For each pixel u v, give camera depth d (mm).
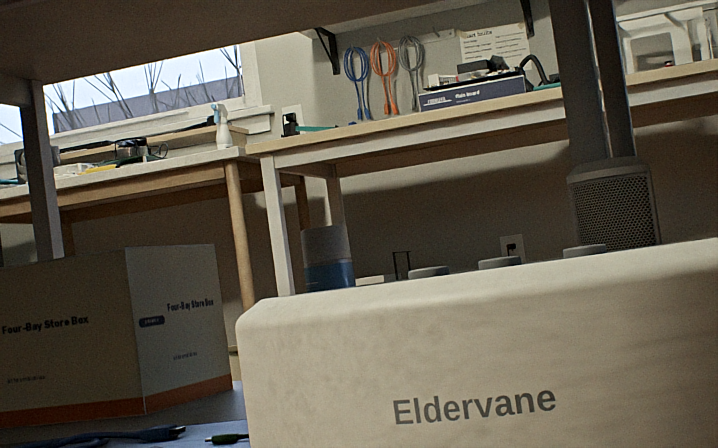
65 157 3556
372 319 365
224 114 3276
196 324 1443
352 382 370
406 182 3487
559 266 355
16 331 1375
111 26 1535
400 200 3492
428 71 3469
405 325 359
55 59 1682
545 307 347
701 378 351
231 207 2961
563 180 3337
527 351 347
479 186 3415
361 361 367
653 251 361
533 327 347
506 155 3390
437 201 3455
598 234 616
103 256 1327
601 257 358
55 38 1558
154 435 952
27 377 1368
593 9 1517
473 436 350
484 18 3416
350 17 1674
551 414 345
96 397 1331
